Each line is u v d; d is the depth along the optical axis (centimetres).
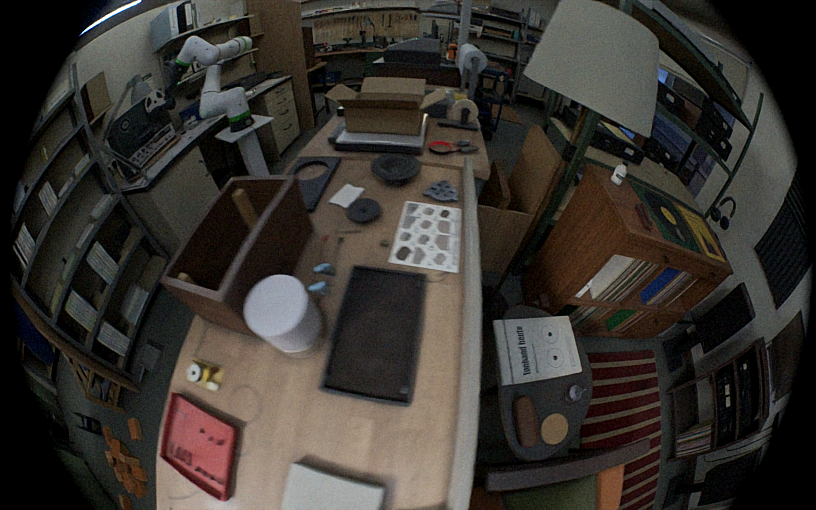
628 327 114.6
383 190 70.0
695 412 73.2
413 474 31.0
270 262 42.7
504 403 62.4
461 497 24.6
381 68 142.5
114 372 71.6
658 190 79.3
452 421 36.6
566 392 61.1
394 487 29.5
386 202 66.9
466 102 90.3
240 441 30.7
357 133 81.9
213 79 85.1
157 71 79.1
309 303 36.9
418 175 75.1
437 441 34.6
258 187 48.5
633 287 82.9
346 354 42.8
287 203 45.6
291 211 47.8
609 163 81.8
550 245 113.0
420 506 27.5
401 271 52.9
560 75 35.8
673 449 68.6
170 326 115.7
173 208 106.9
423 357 43.3
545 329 74.9
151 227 111.3
